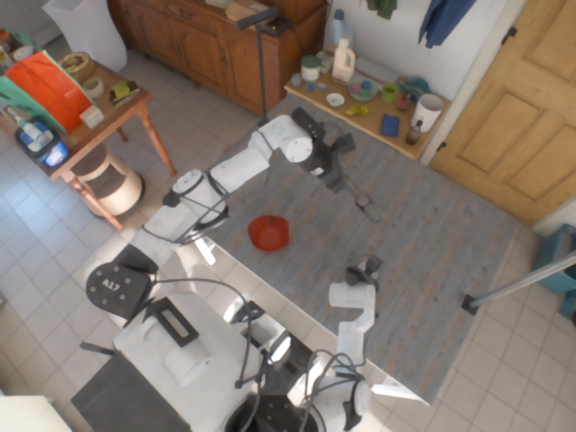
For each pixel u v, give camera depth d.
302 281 1.204
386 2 1.482
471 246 1.264
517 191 1.978
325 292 1.185
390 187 1.390
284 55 1.813
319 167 0.801
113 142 2.457
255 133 0.774
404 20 1.651
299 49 1.915
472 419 1.596
